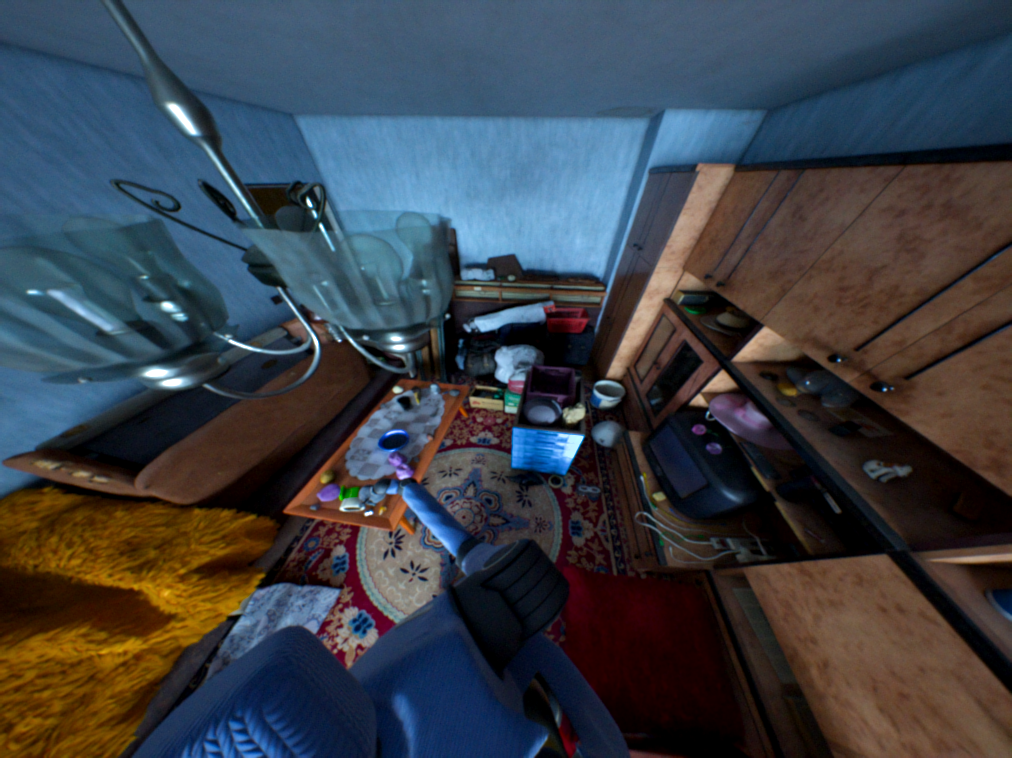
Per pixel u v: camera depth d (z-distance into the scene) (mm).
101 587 1028
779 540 1321
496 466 2068
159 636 1009
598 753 320
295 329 2014
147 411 1375
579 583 1231
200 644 1168
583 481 1979
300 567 1514
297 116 2194
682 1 712
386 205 2665
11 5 800
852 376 755
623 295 2312
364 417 2142
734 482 1153
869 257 745
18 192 1099
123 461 1274
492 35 904
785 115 1587
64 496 1151
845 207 820
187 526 1167
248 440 1419
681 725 917
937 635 558
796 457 1113
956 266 586
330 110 2028
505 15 791
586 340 2883
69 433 1157
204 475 1260
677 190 1531
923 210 648
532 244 2845
